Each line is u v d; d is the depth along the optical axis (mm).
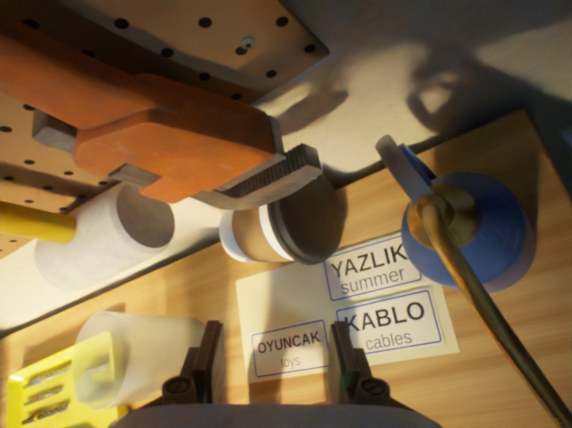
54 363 627
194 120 204
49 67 162
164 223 310
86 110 184
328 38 252
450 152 366
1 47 150
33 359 671
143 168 221
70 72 167
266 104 299
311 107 313
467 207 241
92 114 187
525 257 281
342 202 416
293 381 407
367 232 394
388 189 391
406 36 263
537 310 308
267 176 276
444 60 292
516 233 258
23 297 601
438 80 312
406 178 245
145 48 203
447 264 179
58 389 613
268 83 243
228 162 229
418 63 289
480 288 166
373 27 251
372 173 440
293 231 350
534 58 309
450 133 391
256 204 297
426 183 263
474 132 358
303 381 401
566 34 291
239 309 459
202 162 225
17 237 366
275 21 203
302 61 232
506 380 310
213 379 170
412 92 320
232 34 205
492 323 158
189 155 217
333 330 193
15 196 304
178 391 157
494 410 310
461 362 329
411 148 404
